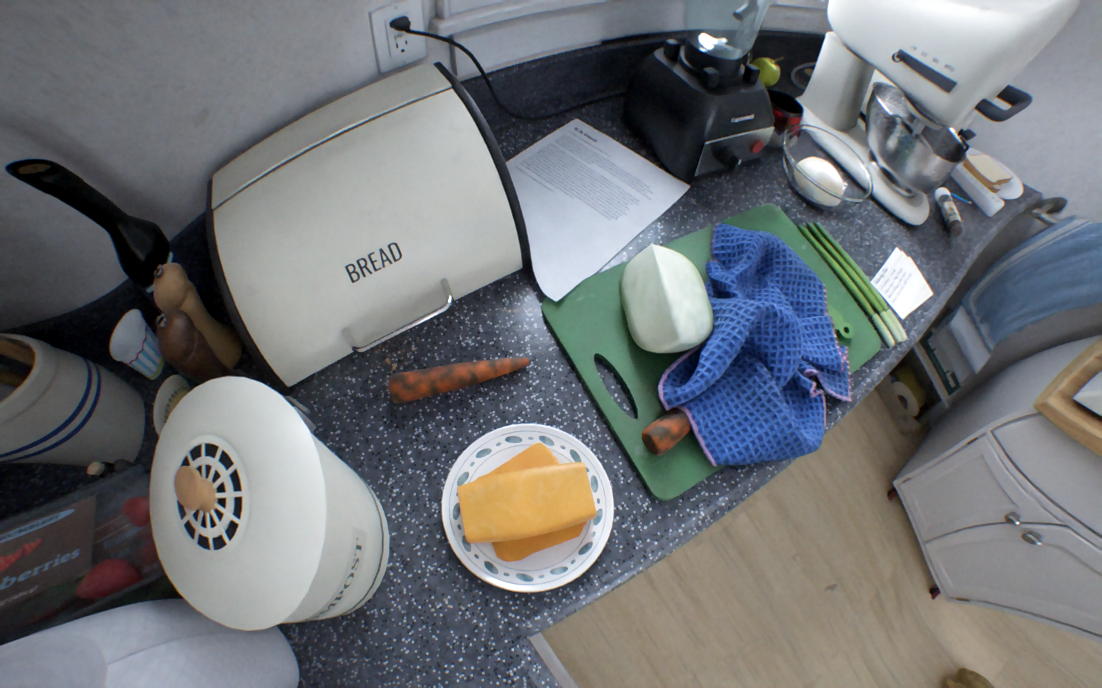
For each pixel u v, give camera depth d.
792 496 1.388
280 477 0.281
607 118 0.732
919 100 0.494
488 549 0.456
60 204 0.371
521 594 0.445
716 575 1.290
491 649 0.420
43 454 0.365
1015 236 0.875
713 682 1.144
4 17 0.291
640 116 0.665
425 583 0.445
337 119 0.478
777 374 0.502
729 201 0.664
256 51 0.381
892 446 1.454
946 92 0.453
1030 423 0.723
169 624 0.235
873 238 0.656
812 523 1.349
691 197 0.663
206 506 0.259
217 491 0.272
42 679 0.193
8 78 0.308
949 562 1.069
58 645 0.198
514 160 0.682
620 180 0.668
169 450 0.277
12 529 0.284
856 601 1.223
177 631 0.236
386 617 0.427
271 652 0.345
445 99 0.495
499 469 0.483
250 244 0.429
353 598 0.379
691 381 0.487
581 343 0.548
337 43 0.456
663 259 0.514
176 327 0.353
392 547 0.459
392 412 0.520
